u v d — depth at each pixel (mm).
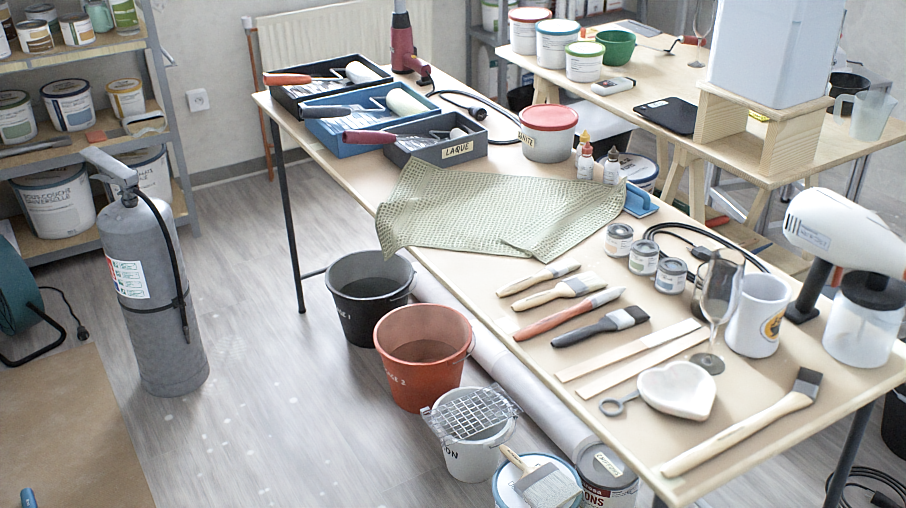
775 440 1194
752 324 1320
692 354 1363
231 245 3198
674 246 1651
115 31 2866
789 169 1977
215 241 3226
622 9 4108
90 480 2184
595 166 1963
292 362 2588
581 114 2925
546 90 2668
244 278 2999
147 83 3243
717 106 2065
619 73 2558
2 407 2432
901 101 3265
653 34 2876
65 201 2981
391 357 2240
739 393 1281
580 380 1314
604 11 4063
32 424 2369
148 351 2366
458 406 2207
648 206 1749
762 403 1261
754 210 2663
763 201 2647
